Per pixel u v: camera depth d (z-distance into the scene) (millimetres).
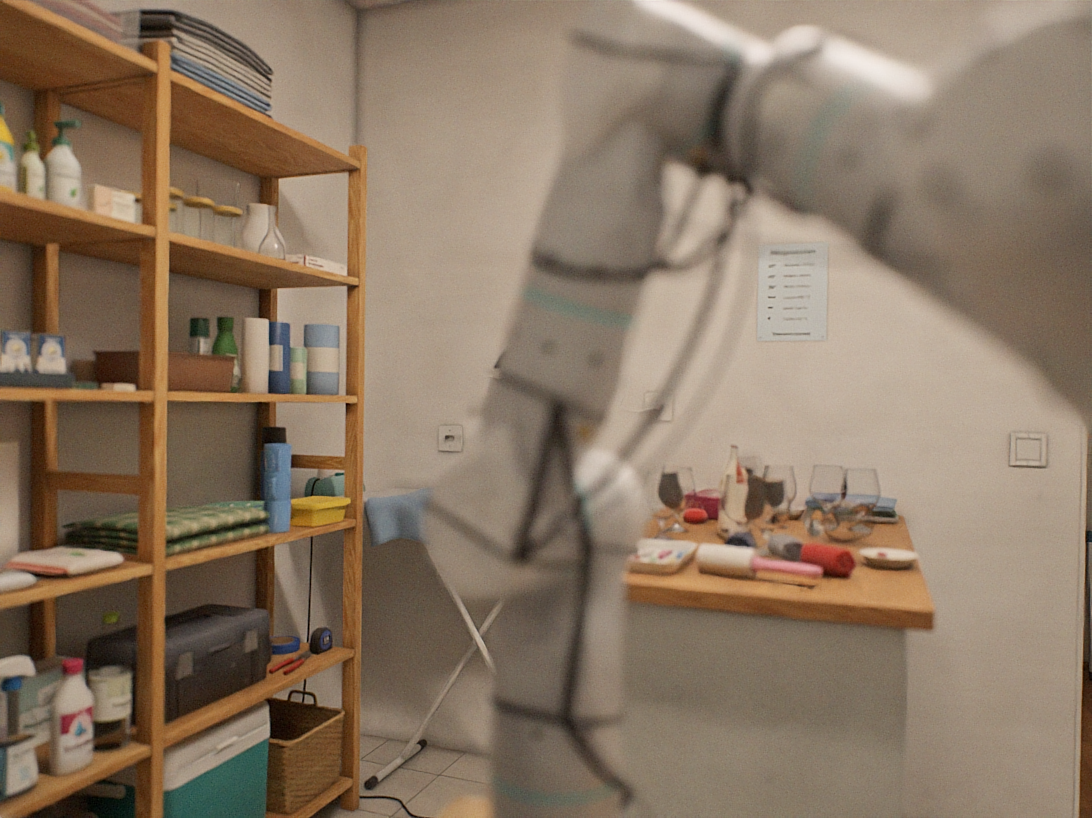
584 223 666
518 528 696
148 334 1797
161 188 1796
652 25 606
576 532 749
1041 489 2349
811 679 1406
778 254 2588
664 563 1553
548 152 2849
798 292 2568
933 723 2447
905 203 329
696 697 1473
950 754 2432
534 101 2865
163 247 1804
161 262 1799
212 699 2049
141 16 1859
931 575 2447
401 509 2611
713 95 639
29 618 1927
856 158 485
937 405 2439
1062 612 2333
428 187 3007
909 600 1383
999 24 329
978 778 2408
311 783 2379
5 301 1859
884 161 467
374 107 3082
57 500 1988
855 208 488
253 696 2103
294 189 2785
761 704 1434
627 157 650
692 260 650
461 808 1002
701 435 2675
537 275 692
